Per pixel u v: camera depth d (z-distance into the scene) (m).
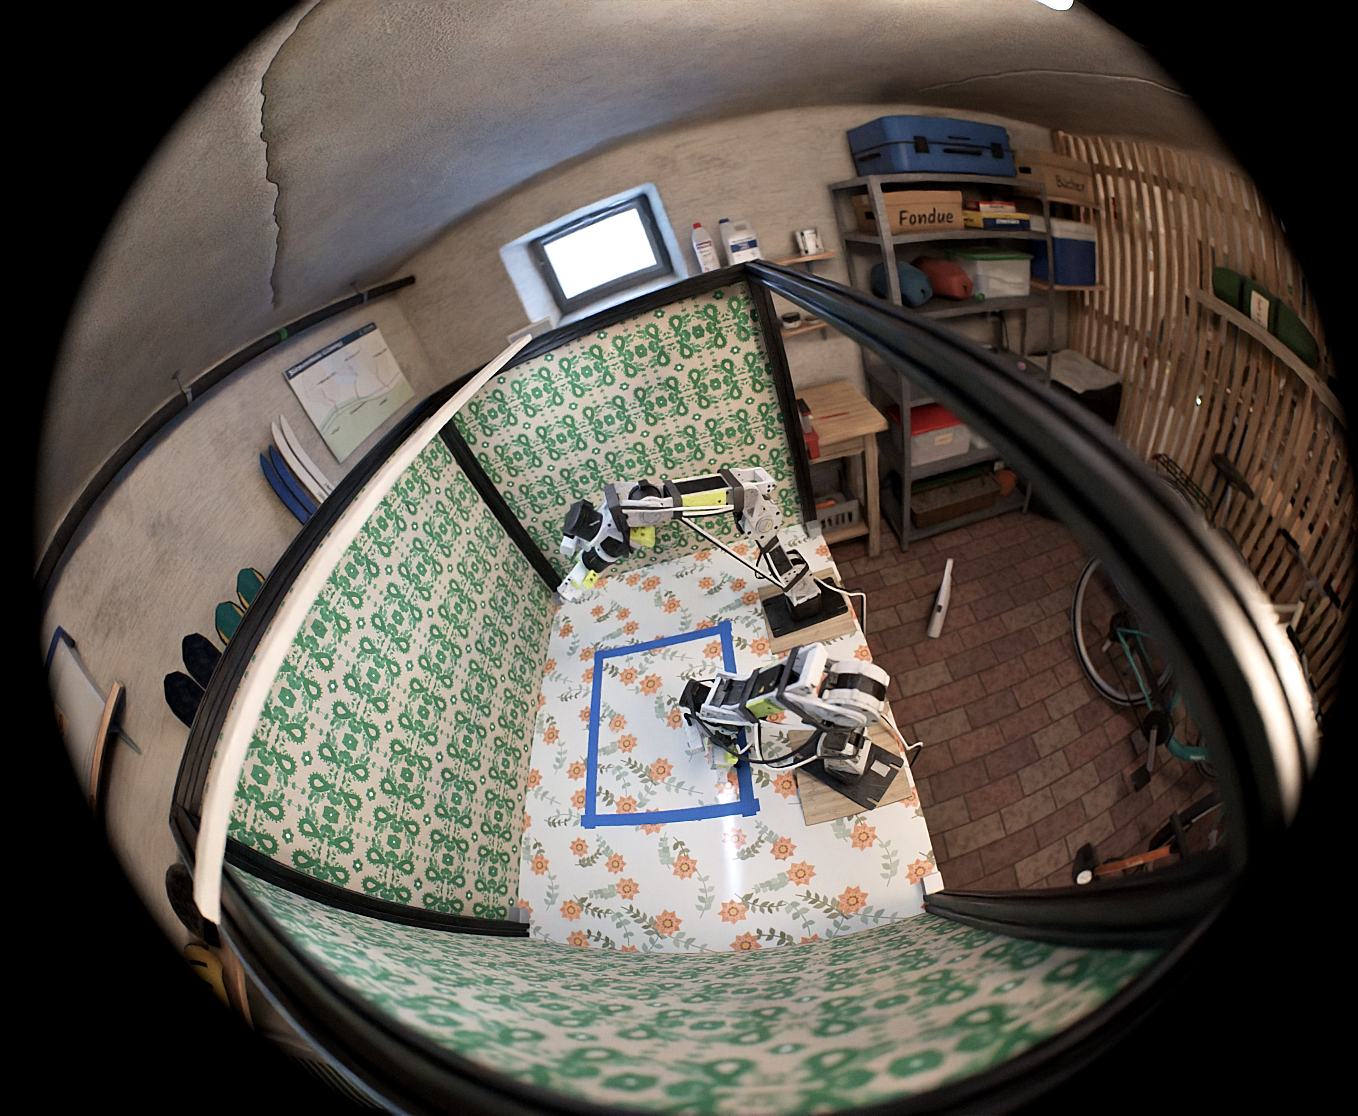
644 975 0.349
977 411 0.208
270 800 0.286
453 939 0.379
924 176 0.934
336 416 1.139
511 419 1.036
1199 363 0.698
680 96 0.761
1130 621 0.967
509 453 1.103
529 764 0.974
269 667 0.198
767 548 0.856
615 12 0.260
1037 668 1.379
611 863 0.728
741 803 0.771
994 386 0.179
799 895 0.583
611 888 0.680
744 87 0.760
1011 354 1.623
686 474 1.196
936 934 0.291
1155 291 0.805
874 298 0.347
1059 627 1.450
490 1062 0.061
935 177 0.928
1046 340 1.703
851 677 0.493
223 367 0.535
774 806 0.745
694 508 0.733
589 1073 0.075
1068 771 1.002
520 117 0.575
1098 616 1.372
